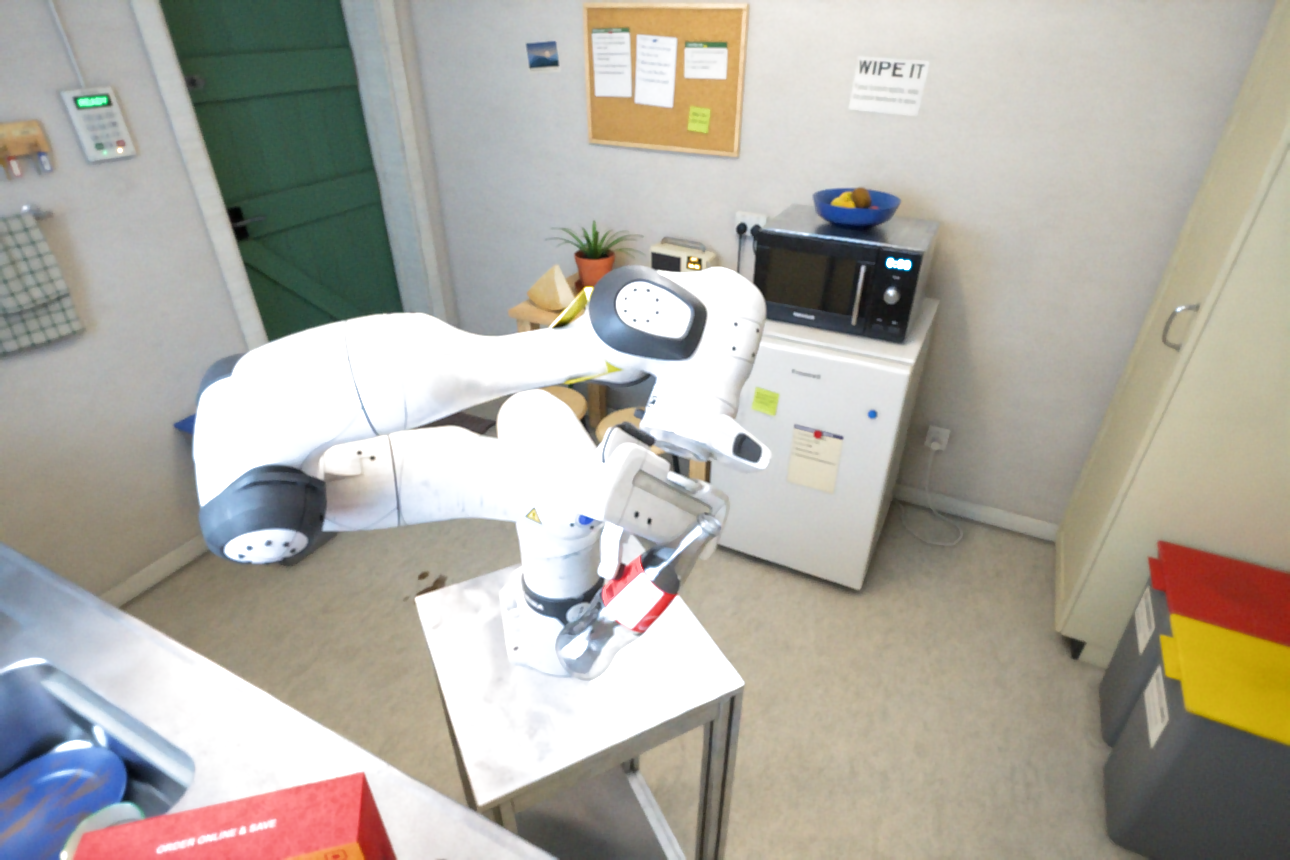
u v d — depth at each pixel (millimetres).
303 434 596
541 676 995
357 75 2730
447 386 625
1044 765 1784
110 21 1844
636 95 2425
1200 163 1834
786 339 2008
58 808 938
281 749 842
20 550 1957
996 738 1849
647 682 987
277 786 802
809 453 2082
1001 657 2077
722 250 2574
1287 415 1531
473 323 3347
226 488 604
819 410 1998
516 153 2779
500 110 2718
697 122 2374
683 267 2542
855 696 1959
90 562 2132
